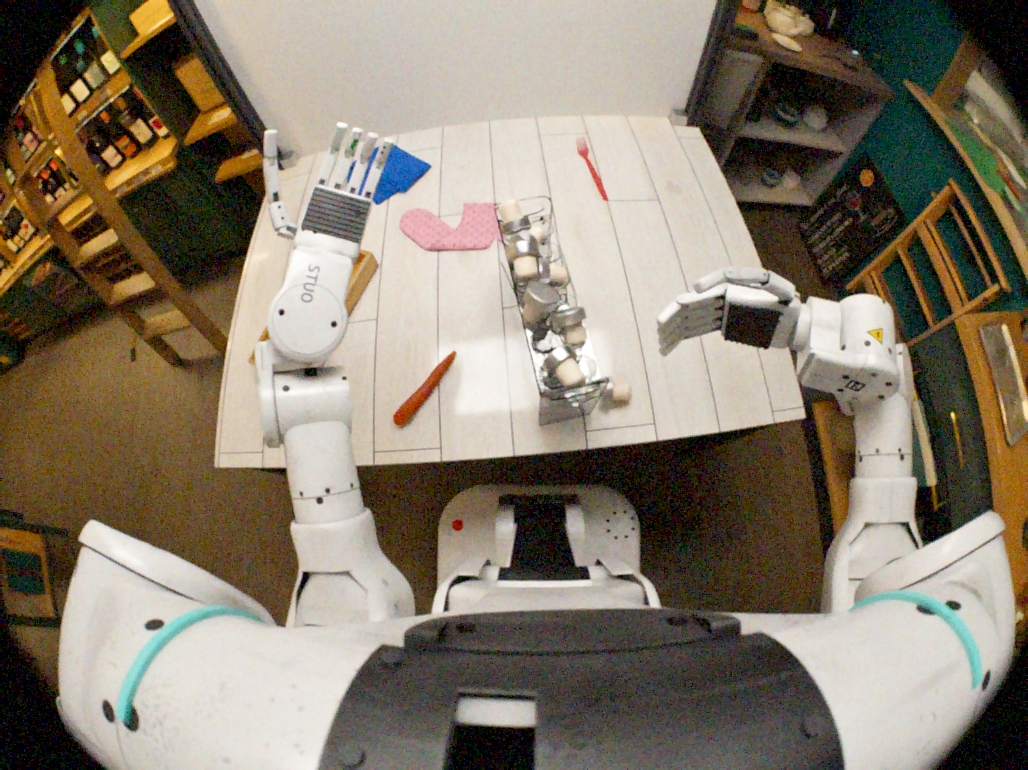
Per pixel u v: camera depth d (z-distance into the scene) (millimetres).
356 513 379
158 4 534
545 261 566
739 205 1696
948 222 815
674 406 699
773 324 376
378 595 346
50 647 981
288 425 356
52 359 1670
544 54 759
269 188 367
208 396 1512
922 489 989
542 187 863
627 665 85
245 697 64
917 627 66
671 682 74
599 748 58
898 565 129
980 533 95
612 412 701
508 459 1394
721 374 713
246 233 1607
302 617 346
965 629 51
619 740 60
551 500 1137
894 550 292
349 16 593
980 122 896
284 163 922
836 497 1131
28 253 1027
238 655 77
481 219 834
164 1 539
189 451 1436
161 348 1428
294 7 531
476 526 971
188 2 392
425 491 1369
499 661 90
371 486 1379
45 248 1050
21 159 444
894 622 73
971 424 550
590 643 101
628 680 78
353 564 351
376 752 56
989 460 471
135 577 114
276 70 671
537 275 561
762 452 1354
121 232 876
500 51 744
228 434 713
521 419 704
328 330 365
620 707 68
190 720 52
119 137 923
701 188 856
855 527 332
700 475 1344
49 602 940
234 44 562
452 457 688
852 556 322
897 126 904
